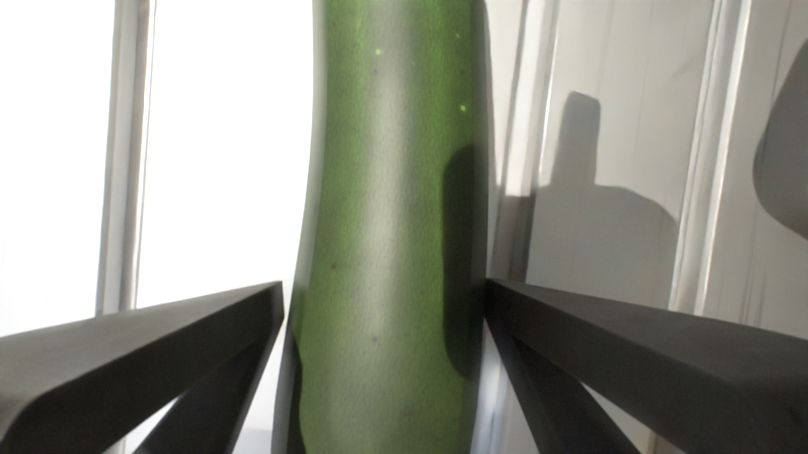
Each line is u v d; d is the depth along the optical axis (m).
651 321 0.071
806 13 0.148
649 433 0.155
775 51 0.148
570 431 0.085
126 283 0.152
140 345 0.060
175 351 0.068
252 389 0.099
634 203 0.149
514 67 0.143
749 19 0.147
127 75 0.143
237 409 0.092
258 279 0.143
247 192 0.141
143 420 0.061
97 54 0.136
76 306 0.140
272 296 0.109
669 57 0.146
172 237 0.141
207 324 0.077
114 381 0.055
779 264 0.153
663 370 0.056
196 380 0.075
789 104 0.150
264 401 0.146
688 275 0.158
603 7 0.144
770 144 0.150
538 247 0.148
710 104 0.157
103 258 0.141
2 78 0.135
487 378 0.162
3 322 0.139
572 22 0.144
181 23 0.137
